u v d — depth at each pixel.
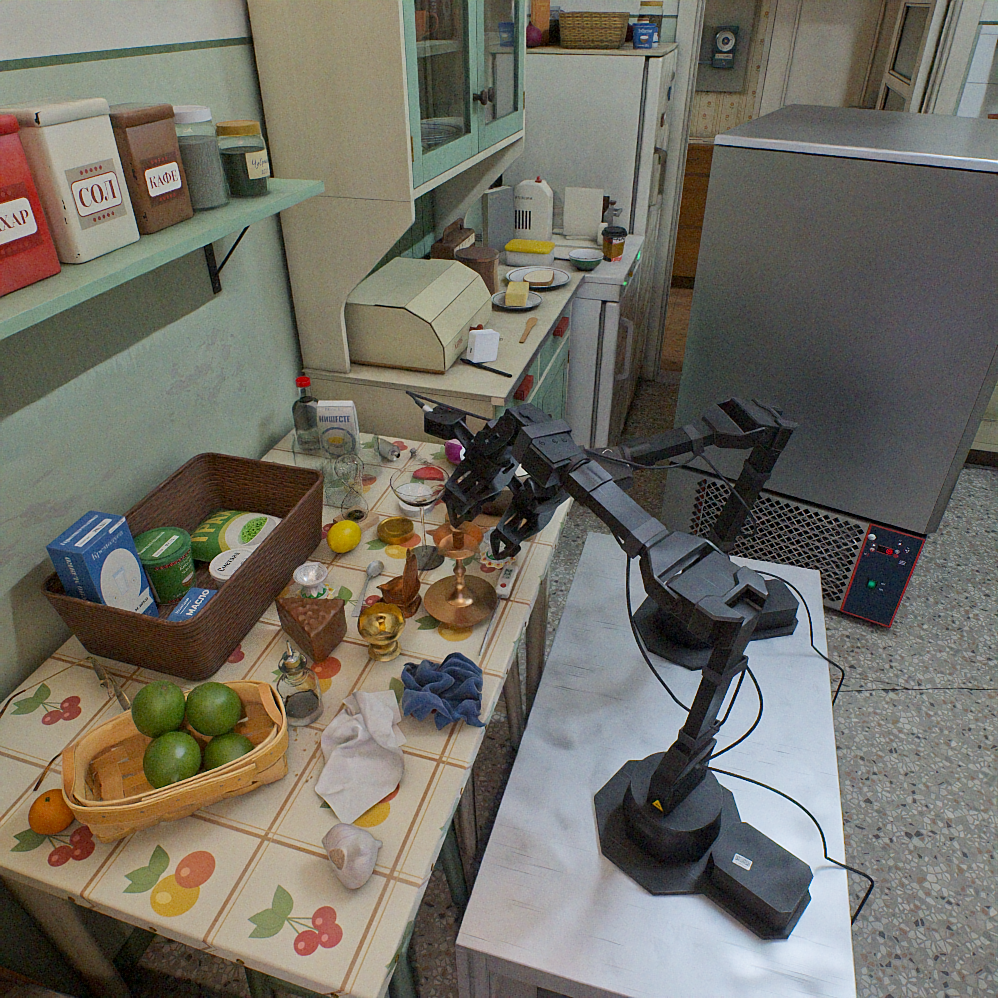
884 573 2.087
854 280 1.764
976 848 1.626
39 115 0.803
